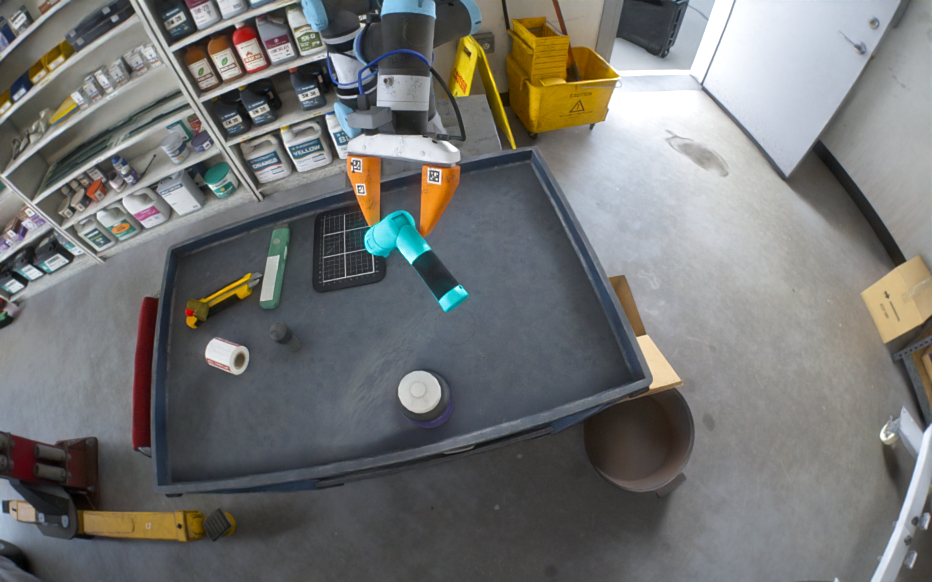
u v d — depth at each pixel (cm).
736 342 131.8
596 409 65.3
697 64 212.6
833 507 92.5
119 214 155.3
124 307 157.1
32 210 122.1
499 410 51.2
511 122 197.4
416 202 69.3
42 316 159.2
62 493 93.6
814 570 81.9
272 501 114.6
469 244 64.2
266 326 59.1
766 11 133.2
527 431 107.8
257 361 56.3
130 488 113.8
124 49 105.0
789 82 142.0
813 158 183.3
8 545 80.0
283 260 63.4
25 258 145.4
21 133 103.2
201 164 170.0
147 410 53.8
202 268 65.8
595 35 170.0
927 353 97.9
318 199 67.6
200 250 68.0
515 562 103.0
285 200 180.3
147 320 61.4
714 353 130.7
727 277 145.8
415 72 37.9
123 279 166.0
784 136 160.8
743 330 133.8
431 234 65.6
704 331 135.3
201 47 106.1
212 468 48.0
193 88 116.0
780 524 95.1
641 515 106.3
